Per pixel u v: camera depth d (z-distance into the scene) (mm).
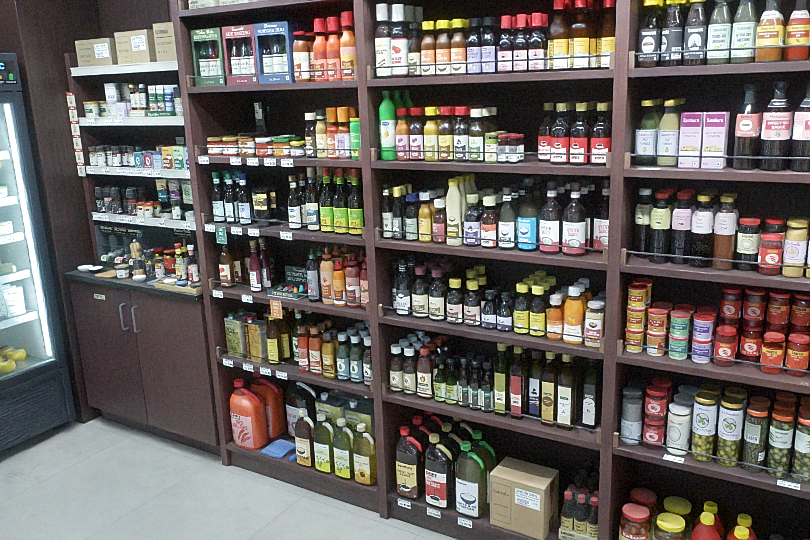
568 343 2428
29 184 3565
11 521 3097
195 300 3268
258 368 3206
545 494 2602
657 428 2342
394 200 2686
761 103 2283
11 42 3518
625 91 2104
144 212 3627
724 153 2087
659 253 2217
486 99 2767
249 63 2915
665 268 2170
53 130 3661
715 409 2242
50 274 3710
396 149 2615
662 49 2101
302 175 2961
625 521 2461
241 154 3011
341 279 2899
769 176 1961
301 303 2989
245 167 3379
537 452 3018
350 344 3036
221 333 3352
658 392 2314
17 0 3438
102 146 3735
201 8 2886
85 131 3751
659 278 2581
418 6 2813
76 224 3825
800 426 2116
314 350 3054
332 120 2739
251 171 3416
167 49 3291
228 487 3299
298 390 3421
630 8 2047
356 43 2544
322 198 2845
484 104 2776
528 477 2668
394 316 2777
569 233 2336
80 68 3604
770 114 1962
